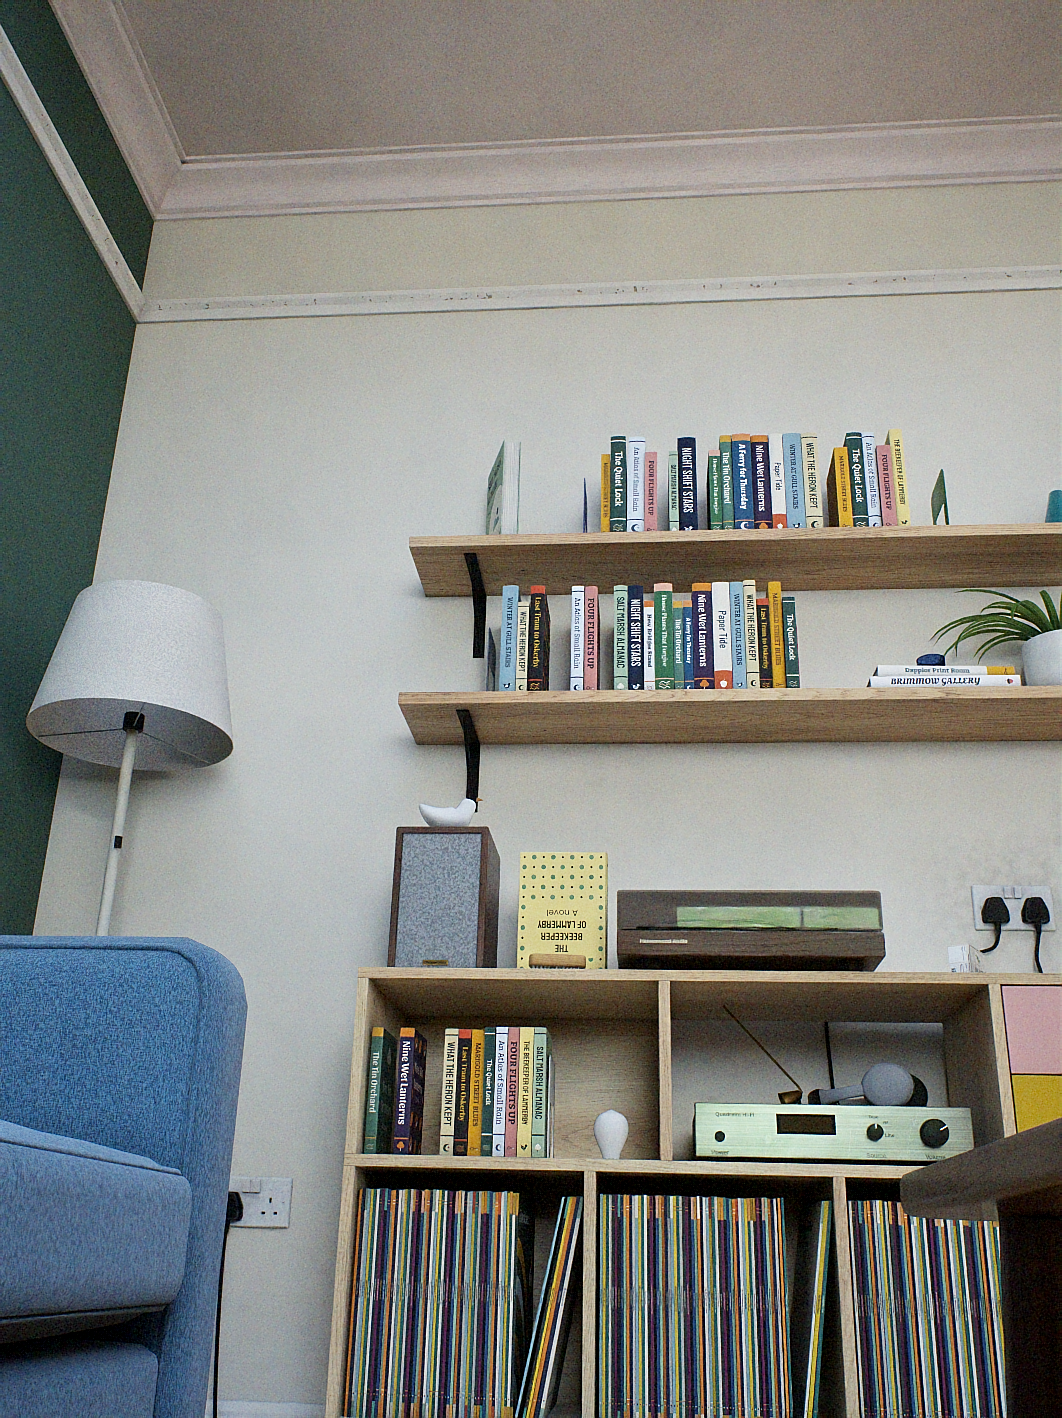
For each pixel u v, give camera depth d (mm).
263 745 2763
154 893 2660
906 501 2628
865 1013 2338
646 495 2684
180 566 2948
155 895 2659
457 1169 2066
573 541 2633
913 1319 1921
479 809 2667
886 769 2623
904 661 2707
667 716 2552
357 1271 2011
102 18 2881
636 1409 1909
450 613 2843
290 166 3267
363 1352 1969
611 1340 1956
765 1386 1908
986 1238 1952
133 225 3207
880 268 3088
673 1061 2446
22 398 2628
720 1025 2463
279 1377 2302
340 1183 2416
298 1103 2477
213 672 2504
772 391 2985
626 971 2128
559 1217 2015
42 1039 1011
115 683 2364
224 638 2868
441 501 2952
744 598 2577
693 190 3214
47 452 2735
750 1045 2444
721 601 2577
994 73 2985
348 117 3150
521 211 3249
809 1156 2035
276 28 2927
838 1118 2053
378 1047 2154
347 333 3154
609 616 2806
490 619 2828
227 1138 1038
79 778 2772
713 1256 1976
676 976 2118
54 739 2593
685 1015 2406
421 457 3001
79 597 2529
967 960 2156
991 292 3034
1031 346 2969
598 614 2663
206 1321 985
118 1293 791
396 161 3243
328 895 2626
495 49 2962
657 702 2490
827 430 2933
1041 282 3019
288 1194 2409
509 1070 2123
